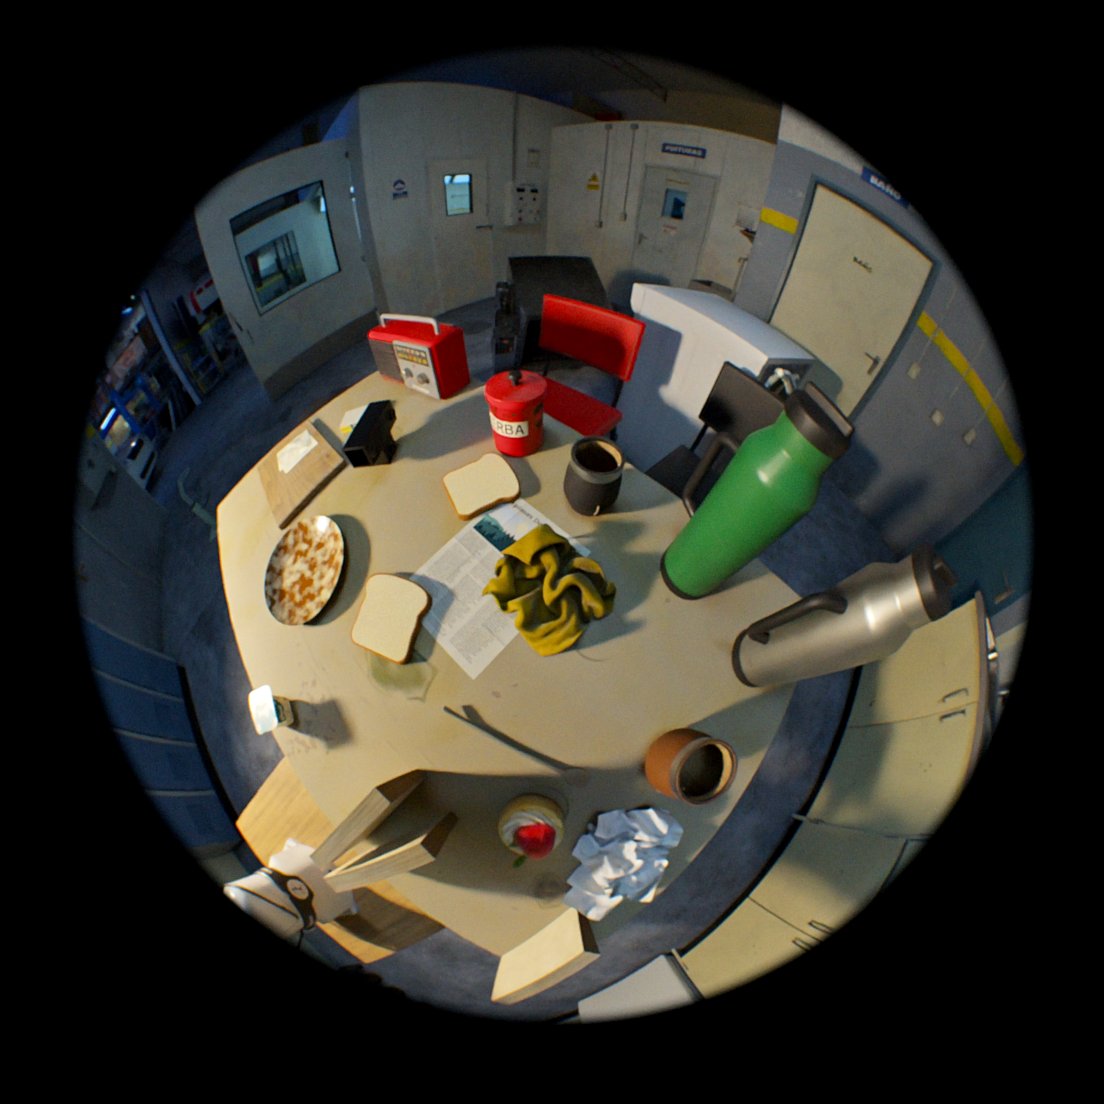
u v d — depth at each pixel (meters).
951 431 0.504
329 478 0.468
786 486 0.181
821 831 0.367
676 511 0.464
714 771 0.218
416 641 0.344
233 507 0.432
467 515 0.427
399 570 0.391
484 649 0.346
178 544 1.062
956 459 0.532
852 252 0.484
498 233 2.307
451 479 0.460
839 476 1.559
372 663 0.321
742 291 1.285
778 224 0.712
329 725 0.266
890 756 0.334
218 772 0.427
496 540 0.423
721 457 1.076
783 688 0.314
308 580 0.364
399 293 2.146
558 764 0.278
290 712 0.253
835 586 0.198
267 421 1.778
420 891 0.153
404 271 1.982
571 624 0.341
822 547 1.316
